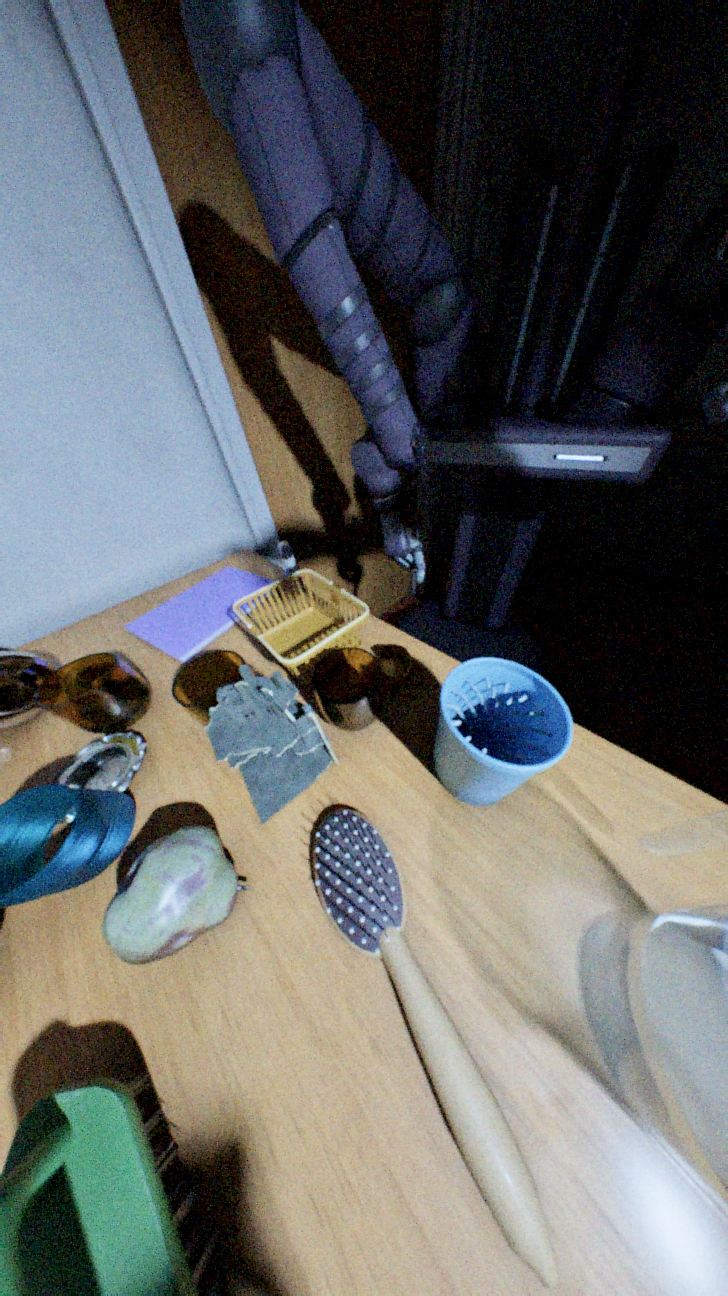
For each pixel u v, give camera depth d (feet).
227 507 2.152
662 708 3.641
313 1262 0.436
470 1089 0.491
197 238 1.603
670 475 4.569
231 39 0.728
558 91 2.855
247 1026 0.599
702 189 3.841
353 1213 0.460
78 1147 0.455
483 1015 0.594
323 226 0.936
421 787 0.925
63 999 0.638
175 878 0.628
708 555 4.897
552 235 1.632
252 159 0.856
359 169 1.001
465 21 1.989
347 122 0.923
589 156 1.266
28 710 1.154
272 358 2.138
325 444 2.808
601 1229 0.443
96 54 1.052
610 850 0.782
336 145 0.936
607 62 1.133
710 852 0.768
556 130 3.064
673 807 0.849
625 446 1.405
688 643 4.429
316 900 0.738
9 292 1.149
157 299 1.452
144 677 1.341
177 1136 0.509
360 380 1.229
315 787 0.942
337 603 1.409
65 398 1.366
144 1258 0.395
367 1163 0.489
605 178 1.306
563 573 6.067
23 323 1.201
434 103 2.230
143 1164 0.446
